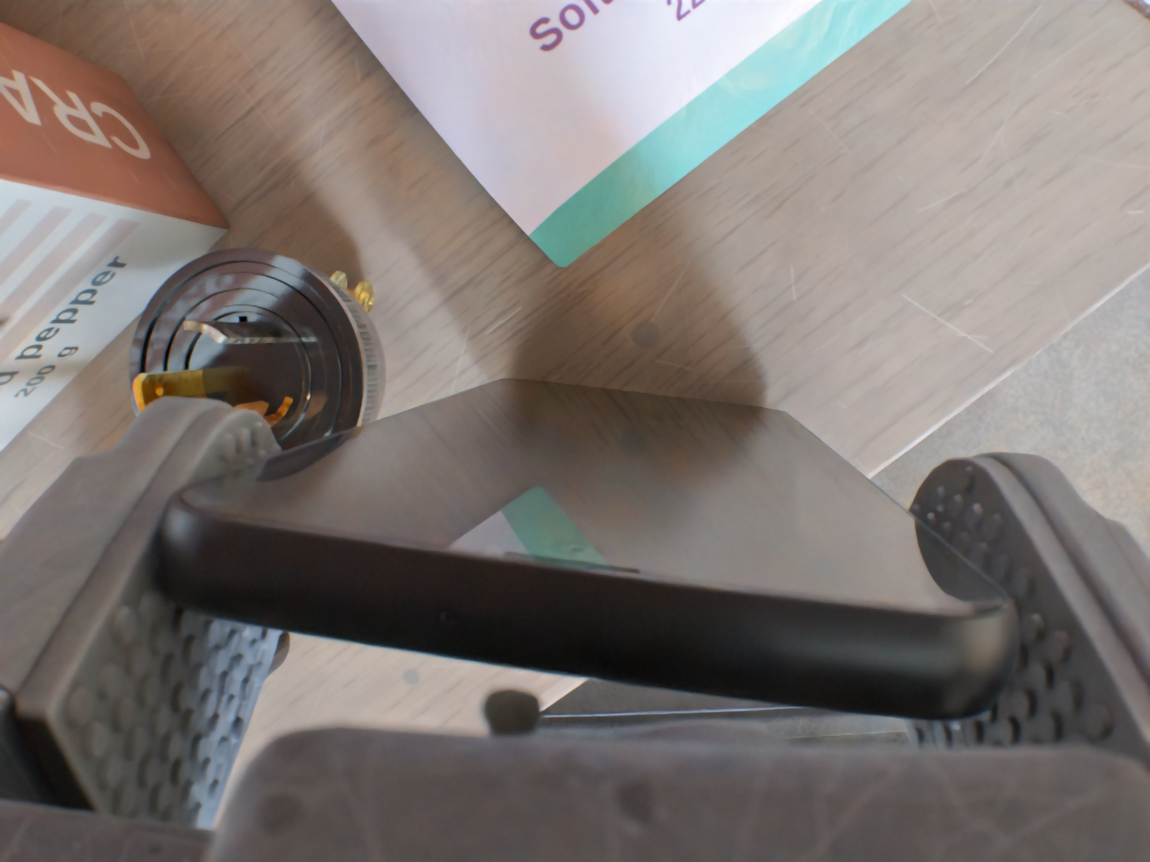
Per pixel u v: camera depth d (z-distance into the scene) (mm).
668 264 227
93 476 77
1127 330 738
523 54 201
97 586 66
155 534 72
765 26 207
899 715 65
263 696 249
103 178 183
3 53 176
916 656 64
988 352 222
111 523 71
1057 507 85
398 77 217
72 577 65
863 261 223
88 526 70
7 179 149
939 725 97
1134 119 213
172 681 75
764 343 227
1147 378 740
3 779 54
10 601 63
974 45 215
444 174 230
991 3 213
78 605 64
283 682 248
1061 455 753
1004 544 86
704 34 204
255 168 234
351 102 230
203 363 182
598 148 213
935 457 764
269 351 180
